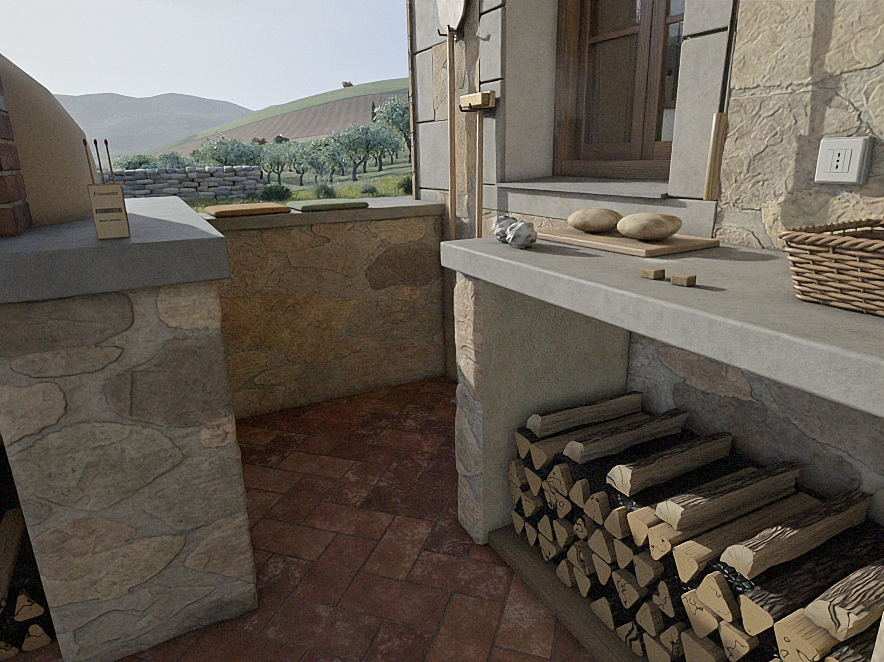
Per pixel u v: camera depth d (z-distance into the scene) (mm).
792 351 738
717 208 1459
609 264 1215
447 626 1437
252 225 2403
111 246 1096
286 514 1904
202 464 1342
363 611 1491
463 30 2376
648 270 1069
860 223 974
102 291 1107
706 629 1097
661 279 1066
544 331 1630
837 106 1176
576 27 2223
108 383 1206
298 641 1404
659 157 1990
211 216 2416
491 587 1563
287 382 2673
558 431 1600
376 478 2102
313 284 2606
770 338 762
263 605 1519
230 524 1413
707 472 1410
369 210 2617
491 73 2252
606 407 1652
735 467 1429
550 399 1707
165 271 1147
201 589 1421
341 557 1693
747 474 1275
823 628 939
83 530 1259
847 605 896
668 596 1174
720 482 1248
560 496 1467
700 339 862
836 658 884
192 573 1405
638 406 1708
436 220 2804
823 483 1318
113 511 1283
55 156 1521
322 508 1931
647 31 1955
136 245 1114
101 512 1270
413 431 2451
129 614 1354
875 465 1214
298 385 2697
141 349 1226
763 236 1365
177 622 1418
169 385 1260
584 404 1629
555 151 2374
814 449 1325
